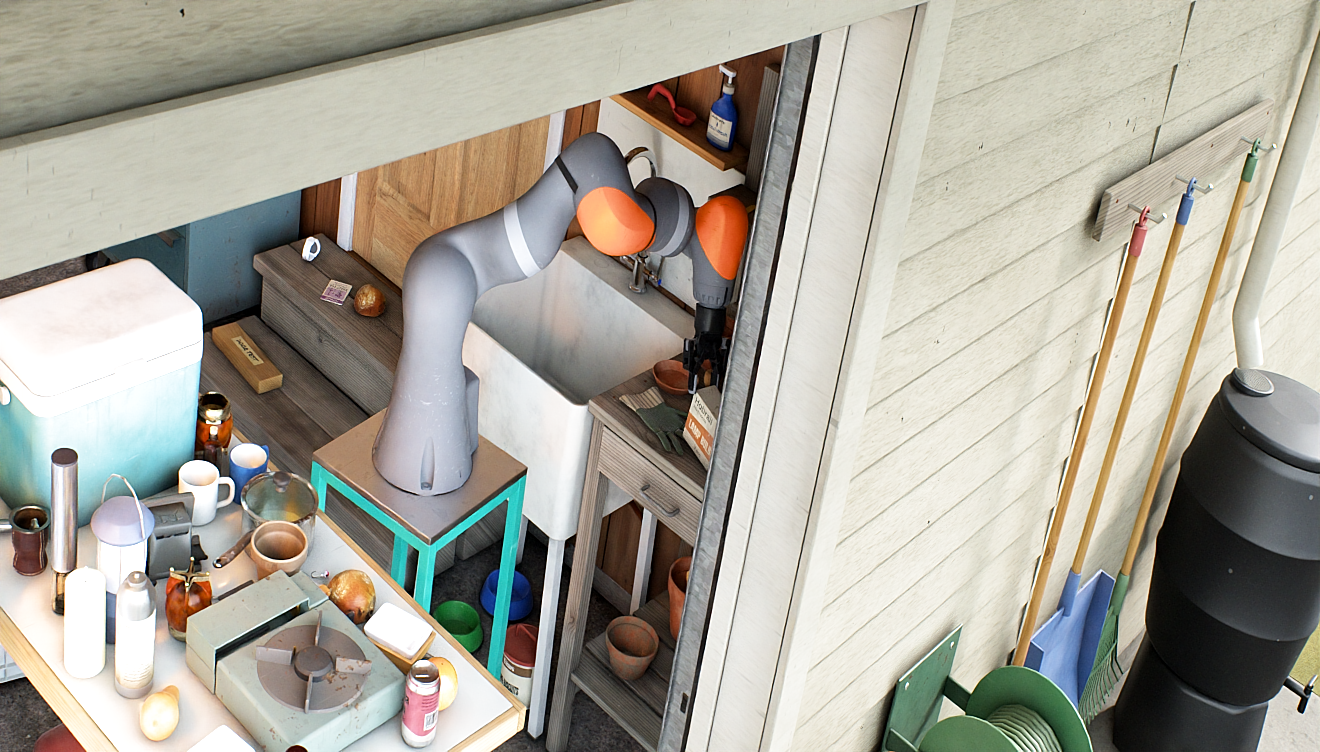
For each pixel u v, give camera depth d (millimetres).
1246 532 4355
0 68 1256
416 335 3466
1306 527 4318
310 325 5117
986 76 2710
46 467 3080
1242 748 4681
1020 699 3490
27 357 3011
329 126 1503
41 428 3042
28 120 1289
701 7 1915
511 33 1662
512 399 4067
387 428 3621
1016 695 3495
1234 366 4891
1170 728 4667
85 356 3056
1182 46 3458
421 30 1607
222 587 3154
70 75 1307
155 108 1352
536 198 3438
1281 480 4296
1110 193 3325
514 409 4072
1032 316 3320
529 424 4045
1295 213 4835
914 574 3290
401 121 1578
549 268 4540
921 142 2521
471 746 2969
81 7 1297
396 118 1571
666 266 4419
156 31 1360
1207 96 3719
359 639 2997
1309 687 4542
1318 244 5216
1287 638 4449
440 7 1619
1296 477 4287
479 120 1669
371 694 2892
